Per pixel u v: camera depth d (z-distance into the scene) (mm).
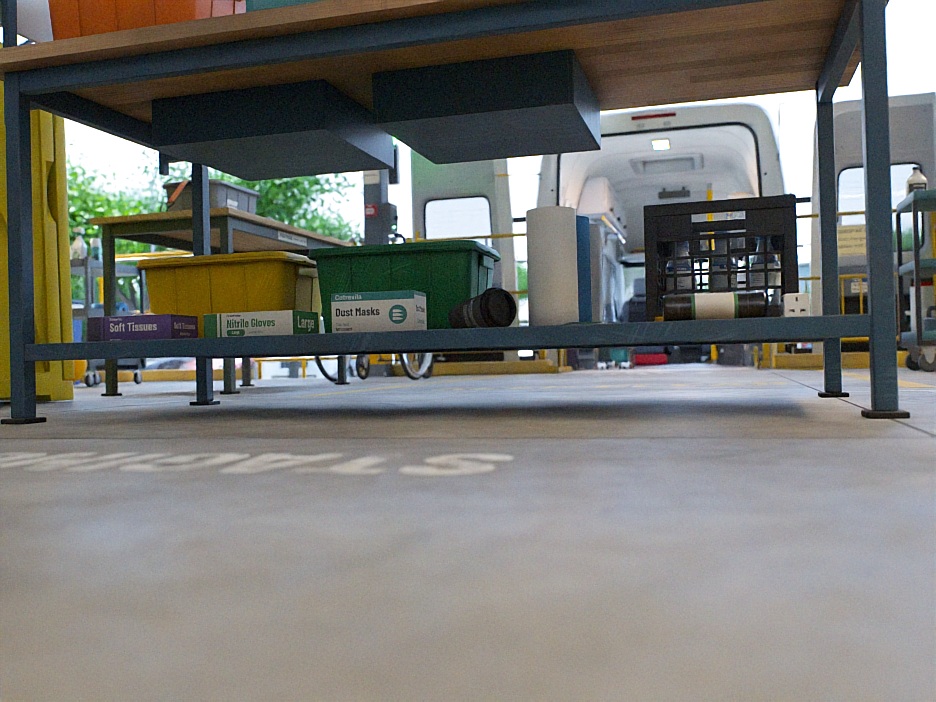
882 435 1251
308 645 386
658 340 1672
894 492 754
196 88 2241
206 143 2299
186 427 1791
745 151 7413
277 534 639
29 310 2085
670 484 834
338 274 2239
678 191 9718
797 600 435
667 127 6819
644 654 363
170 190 4368
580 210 8203
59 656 380
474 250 2199
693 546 563
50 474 1044
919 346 4405
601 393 2895
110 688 340
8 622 433
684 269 2040
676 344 2405
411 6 1758
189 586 495
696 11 1822
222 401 3050
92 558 574
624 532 614
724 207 1979
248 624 419
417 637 393
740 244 11047
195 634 406
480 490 827
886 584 461
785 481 834
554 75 2032
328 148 2386
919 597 435
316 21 1822
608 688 327
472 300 2004
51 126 3306
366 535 627
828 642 372
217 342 1928
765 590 455
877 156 1567
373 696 325
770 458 1016
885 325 1562
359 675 347
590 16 1711
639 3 1686
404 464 1051
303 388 4390
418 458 1112
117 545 615
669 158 8210
